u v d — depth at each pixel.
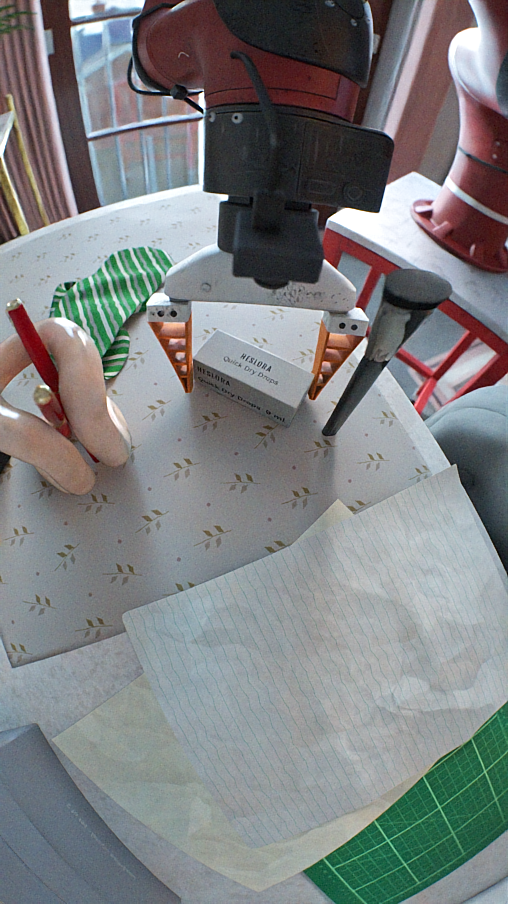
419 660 0.206
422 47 0.507
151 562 0.230
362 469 0.267
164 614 0.217
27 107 0.448
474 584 0.233
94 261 0.342
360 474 0.265
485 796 0.154
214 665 0.206
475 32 0.118
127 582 0.224
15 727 0.170
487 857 0.116
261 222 0.124
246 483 0.257
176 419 0.272
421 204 0.481
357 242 0.439
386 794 0.165
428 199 0.497
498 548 0.265
